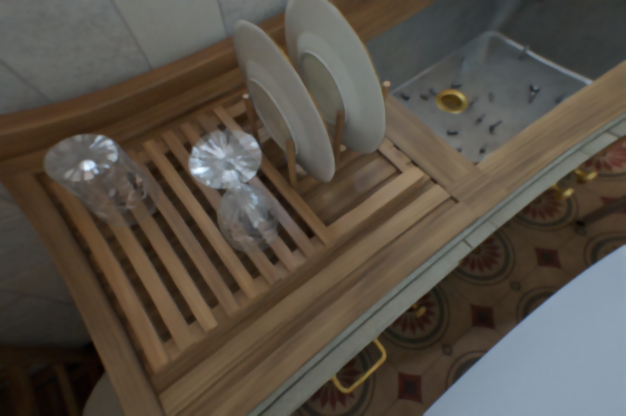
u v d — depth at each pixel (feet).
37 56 1.663
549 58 2.999
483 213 1.647
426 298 4.424
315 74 1.430
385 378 3.994
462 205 1.634
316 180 1.644
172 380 1.314
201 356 1.350
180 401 1.272
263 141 1.737
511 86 2.903
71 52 1.702
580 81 2.902
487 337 4.227
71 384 3.324
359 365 4.049
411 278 1.695
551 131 1.876
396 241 1.586
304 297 1.445
